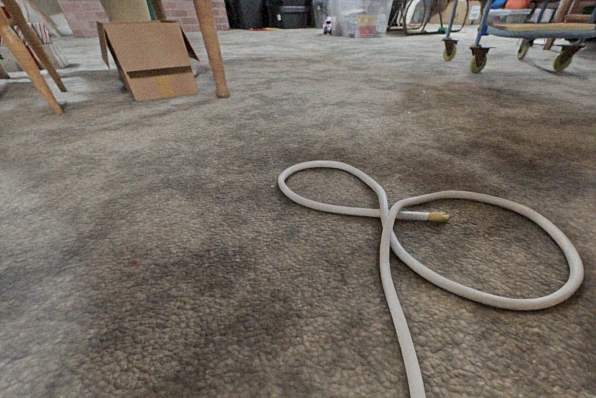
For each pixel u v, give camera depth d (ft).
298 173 1.795
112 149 2.125
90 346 0.897
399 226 1.357
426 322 0.948
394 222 1.382
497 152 2.006
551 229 1.269
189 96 3.334
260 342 0.900
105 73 4.540
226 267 1.159
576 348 0.872
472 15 12.531
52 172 1.843
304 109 2.875
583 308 0.983
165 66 3.053
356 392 0.779
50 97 2.737
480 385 0.789
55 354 0.879
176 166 1.889
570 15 5.612
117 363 0.852
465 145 2.112
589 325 0.932
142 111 2.888
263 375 0.819
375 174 1.776
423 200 1.486
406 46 6.870
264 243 1.275
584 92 3.275
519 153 1.987
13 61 4.654
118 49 2.826
